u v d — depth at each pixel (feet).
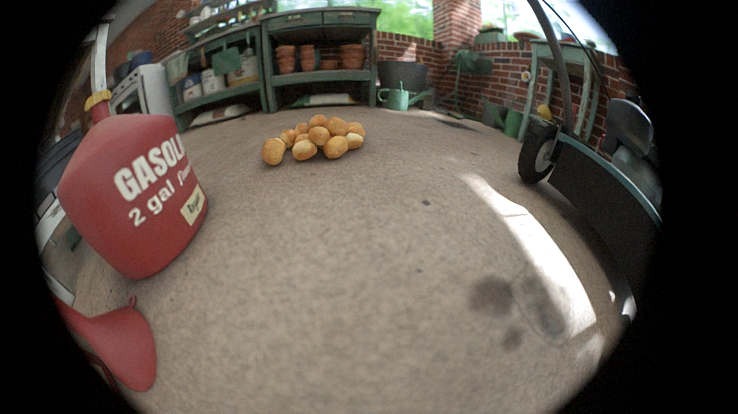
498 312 0.329
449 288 0.440
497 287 0.403
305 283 0.480
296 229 0.669
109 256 0.213
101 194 0.171
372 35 2.627
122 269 0.265
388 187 0.910
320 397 0.195
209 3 1.574
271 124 2.483
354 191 0.882
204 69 3.751
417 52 4.167
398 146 1.449
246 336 0.316
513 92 2.557
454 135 1.957
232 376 0.200
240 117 4.065
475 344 0.269
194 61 2.525
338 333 0.354
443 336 0.316
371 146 1.434
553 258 0.418
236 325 0.337
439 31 3.566
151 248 0.371
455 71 3.641
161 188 0.414
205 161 1.358
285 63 3.068
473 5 1.983
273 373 0.239
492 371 0.175
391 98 3.509
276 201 0.819
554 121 1.688
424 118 2.895
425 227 0.667
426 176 1.012
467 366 0.219
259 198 0.841
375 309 0.411
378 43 4.010
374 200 0.819
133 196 0.294
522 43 1.430
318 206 0.787
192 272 0.456
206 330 0.297
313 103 4.002
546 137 0.667
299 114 3.163
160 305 0.302
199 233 0.621
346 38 3.512
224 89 3.319
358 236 0.640
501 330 0.276
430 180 0.973
